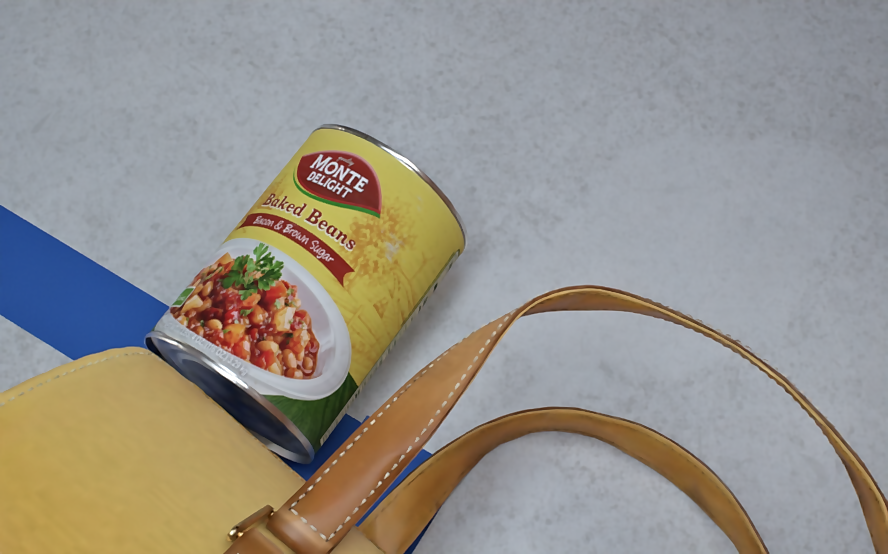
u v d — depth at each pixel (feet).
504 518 1.593
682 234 1.751
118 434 1.191
